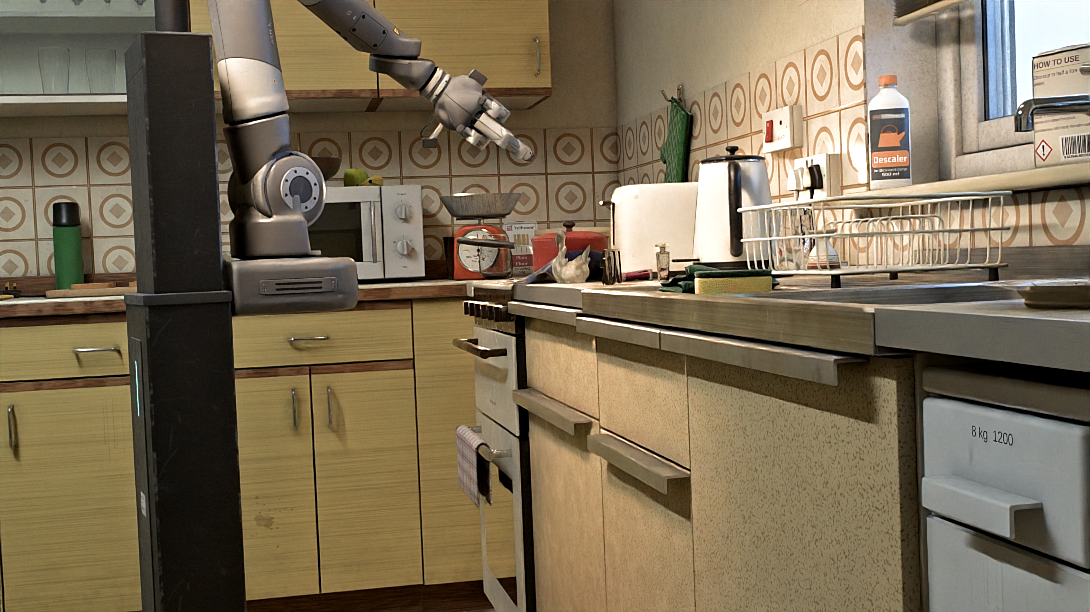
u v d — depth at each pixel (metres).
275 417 3.182
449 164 3.831
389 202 3.394
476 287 3.068
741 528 1.404
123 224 3.636
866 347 1.035
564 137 3.905
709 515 1.508
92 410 3.088
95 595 3.102
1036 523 0.876
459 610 3.368
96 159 3.615
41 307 3.034
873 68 2.291
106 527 3.103
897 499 1.041
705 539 1.527
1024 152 2.053
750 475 1.369
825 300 1.536
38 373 3.059
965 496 0.918
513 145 2.210
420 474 3.265
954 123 2.265
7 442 3.048
